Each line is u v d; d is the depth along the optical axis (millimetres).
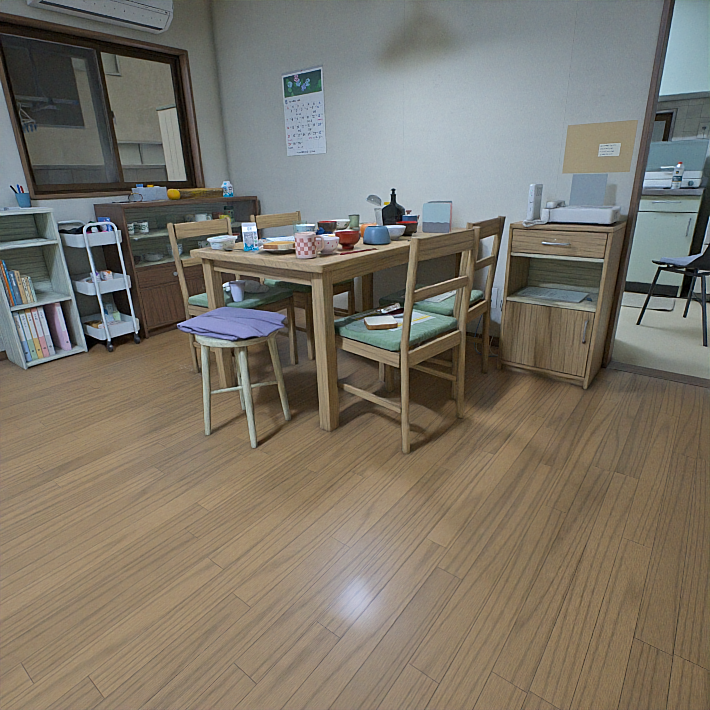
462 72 2414
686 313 3191
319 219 3326
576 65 2095
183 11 3213
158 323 3132
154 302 3079
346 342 1786
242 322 1742
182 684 939
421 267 2924
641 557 1217
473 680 931
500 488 1509
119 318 3045
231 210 3675
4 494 1545
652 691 897
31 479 1622
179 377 2454
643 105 1989
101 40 2905
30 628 1066
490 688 915
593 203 2118
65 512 1452
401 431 1868
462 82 2429
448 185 2650
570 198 2172
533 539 1292
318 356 1779
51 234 2650
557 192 2307
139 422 1998
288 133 3260
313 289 1687
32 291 2606
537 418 1935
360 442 1798
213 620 1078
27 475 1646
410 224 2240
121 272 3030
